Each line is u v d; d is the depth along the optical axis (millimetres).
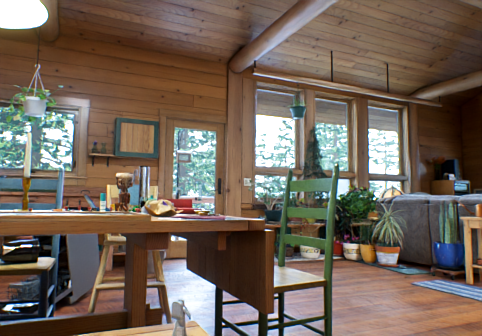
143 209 1749
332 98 6642
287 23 4221
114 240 2286
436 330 2386
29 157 1482
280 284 1610
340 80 6533
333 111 7428
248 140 5746
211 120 5524
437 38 5903
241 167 5665
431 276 4188
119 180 1732
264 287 1319
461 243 4189
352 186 6237
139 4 4547
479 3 5004
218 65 5669
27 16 1621
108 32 4862
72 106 4762
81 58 4853
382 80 6715
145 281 1498
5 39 4506
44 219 1043
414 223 4868
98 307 2788
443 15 5464
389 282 3832
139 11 4638
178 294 3212
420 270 4514
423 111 7492
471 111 7745
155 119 5198
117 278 2552
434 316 2685
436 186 7267
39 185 2337
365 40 5705
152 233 1237
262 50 4879
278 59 5808
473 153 7664
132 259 1503
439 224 4323
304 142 6189
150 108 5180
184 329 960
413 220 4881
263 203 5783
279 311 2037
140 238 1315
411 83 6935
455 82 6415
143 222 1154
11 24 1645
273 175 6031
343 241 5345
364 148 6719
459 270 4042
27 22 1636
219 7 4759
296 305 2921
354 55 5983
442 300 3140
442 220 4303
